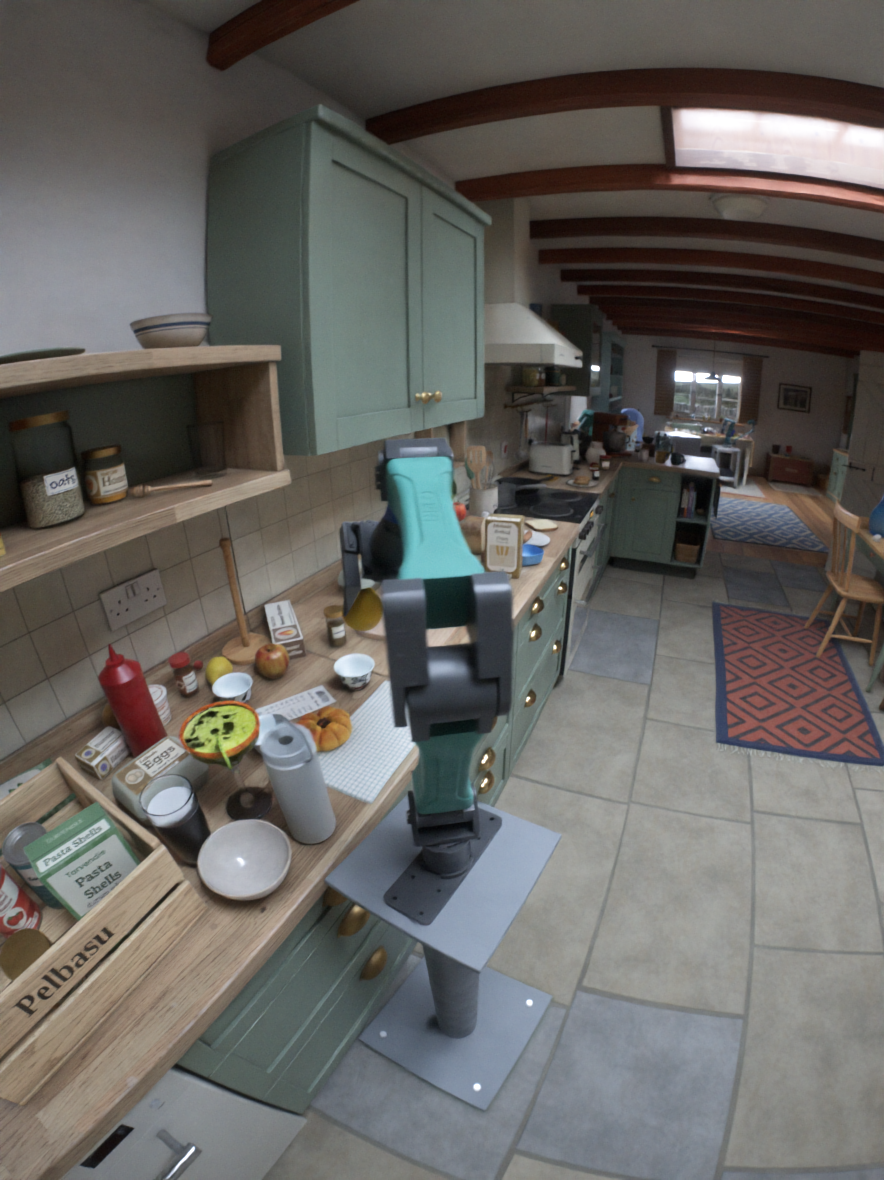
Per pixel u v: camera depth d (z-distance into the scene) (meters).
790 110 0.748
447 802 0.472
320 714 0.828
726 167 1.299
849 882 1.090
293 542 1.289
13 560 0.434
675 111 1.281
